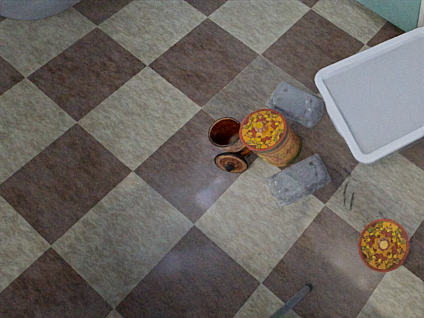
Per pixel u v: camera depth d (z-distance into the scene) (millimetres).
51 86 1219
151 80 1252
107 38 1307
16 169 1104
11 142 1136
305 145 1193
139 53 1291
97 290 990
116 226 1058
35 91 1209
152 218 1073
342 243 1079
